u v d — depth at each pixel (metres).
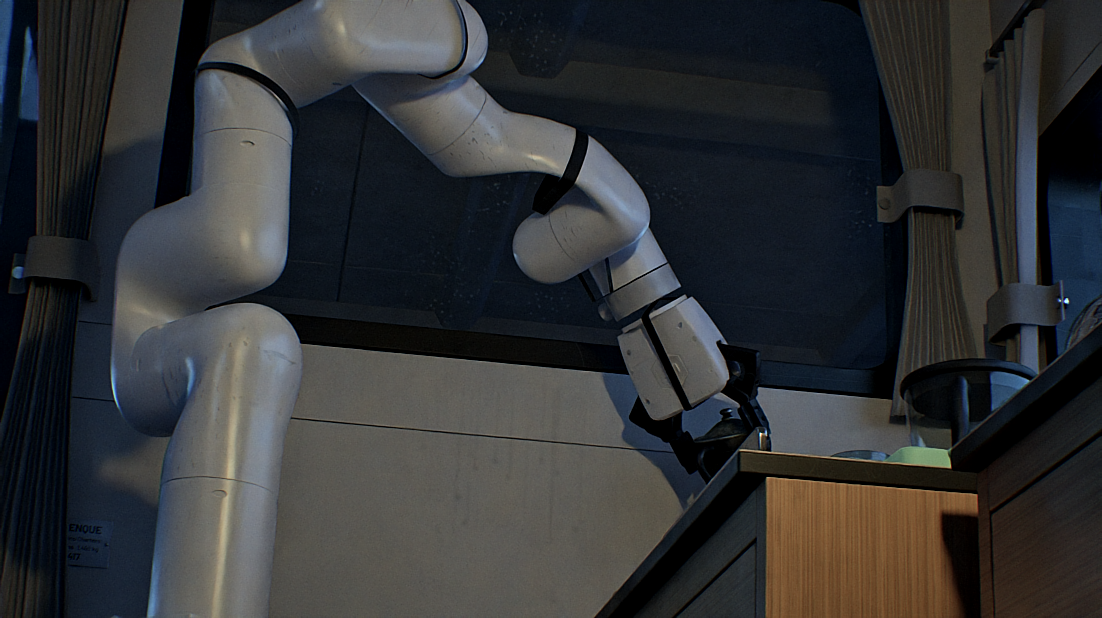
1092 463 0.809
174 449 1.453
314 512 1.913
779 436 2.027
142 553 1.868
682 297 1.886
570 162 1.745
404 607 1.893
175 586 1.404
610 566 1.944
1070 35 2.016
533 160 1.739
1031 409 0.856
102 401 1.917
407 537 1.920
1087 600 0.799
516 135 1.746
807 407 2.045
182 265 1.526
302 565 1.891
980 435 0.912
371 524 1.918
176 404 1.500
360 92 1.712
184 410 1.462
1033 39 2.021
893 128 2.158
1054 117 2.045
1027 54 2.017
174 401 1.499
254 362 1.466
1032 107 2.015
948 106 2.169
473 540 1.930
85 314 1.948
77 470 1.887
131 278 1.557
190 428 1.450
